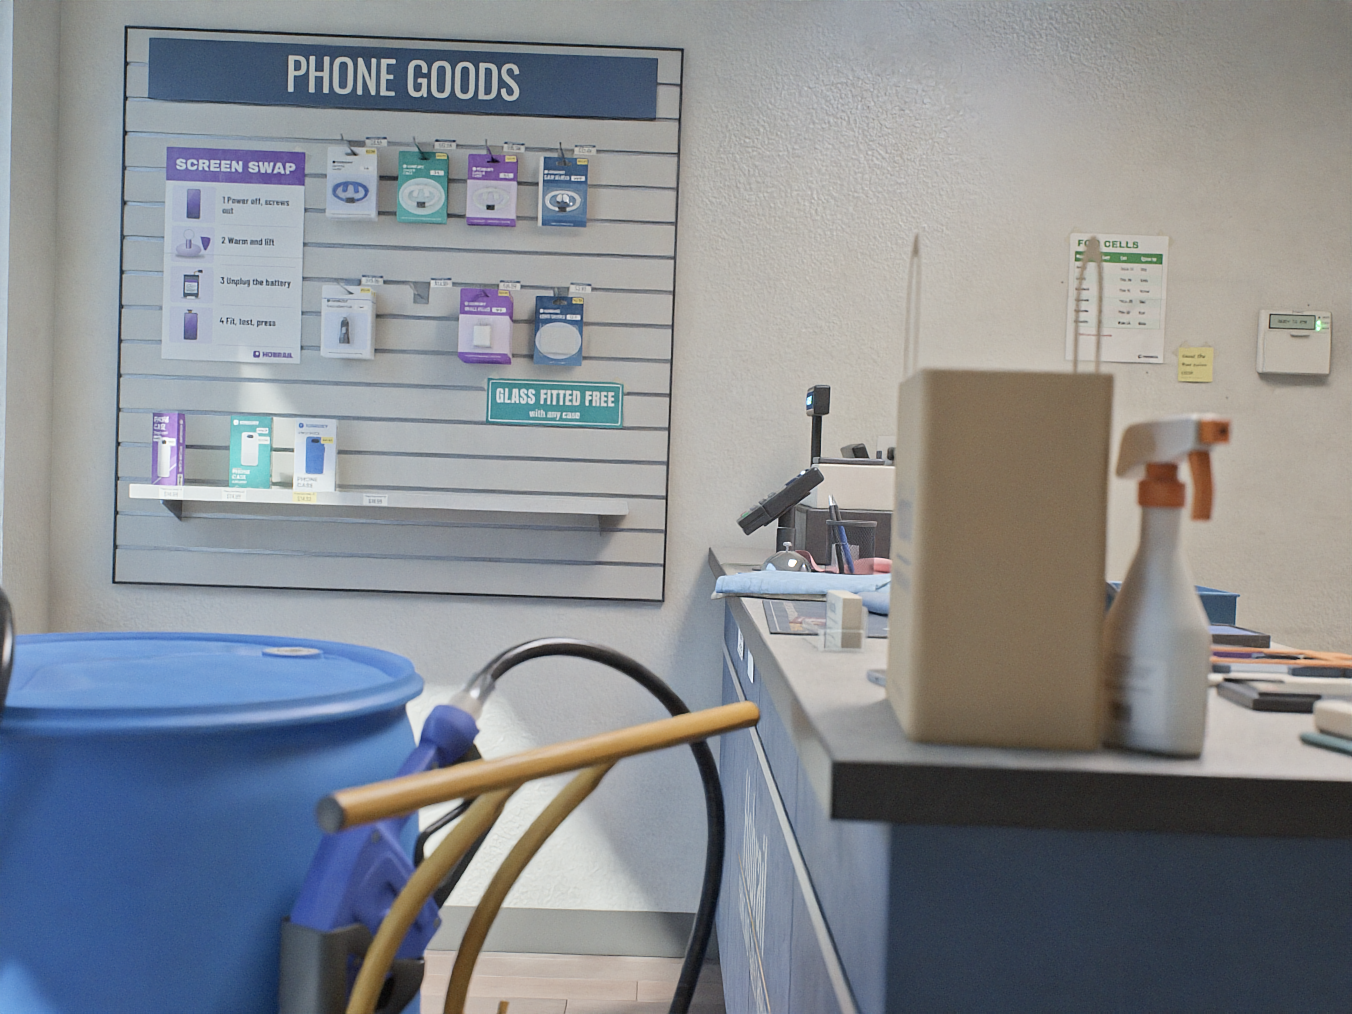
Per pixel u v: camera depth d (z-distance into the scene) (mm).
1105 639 1079
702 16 3441
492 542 3453
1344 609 3495
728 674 3199
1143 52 3453
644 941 3499
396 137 3424
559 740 3486
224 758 1194
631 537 3455
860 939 1107
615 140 3429
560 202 3393
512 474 3448
